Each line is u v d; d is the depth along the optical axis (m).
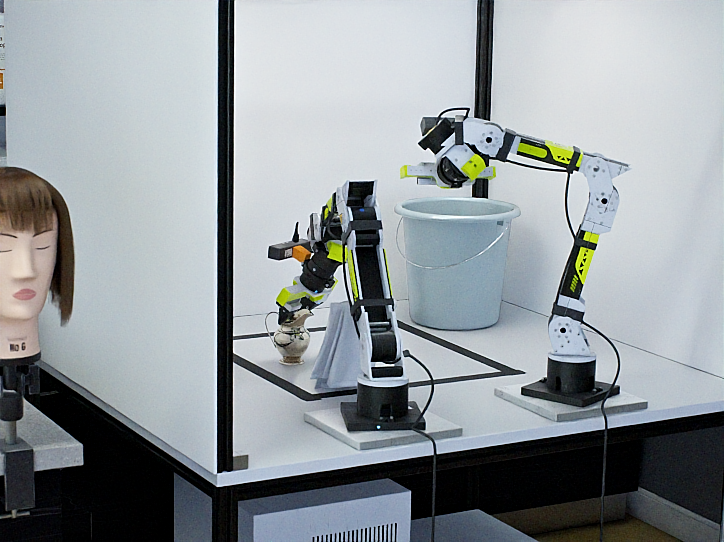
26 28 3.748
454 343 4.046
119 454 4.301
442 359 3.902
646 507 5.258
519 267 4.418
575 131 4.171
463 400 3.582
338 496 3.720
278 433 3.338
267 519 3.610
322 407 3.515
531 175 4.341
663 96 3.882
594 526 5.227
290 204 4.284
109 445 4.284
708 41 3.739
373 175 4.378
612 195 3.463
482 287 4.144
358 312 3.396
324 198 4.325
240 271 4.252
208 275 3.044
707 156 3.772
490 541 4.414
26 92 3.779
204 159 3.020
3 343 2.737
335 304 3.490
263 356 3.900
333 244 3.730
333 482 3.222
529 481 5.037
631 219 4.015
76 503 4.272
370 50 4.312
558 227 4.261
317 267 3.753
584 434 3.476
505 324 4.238
